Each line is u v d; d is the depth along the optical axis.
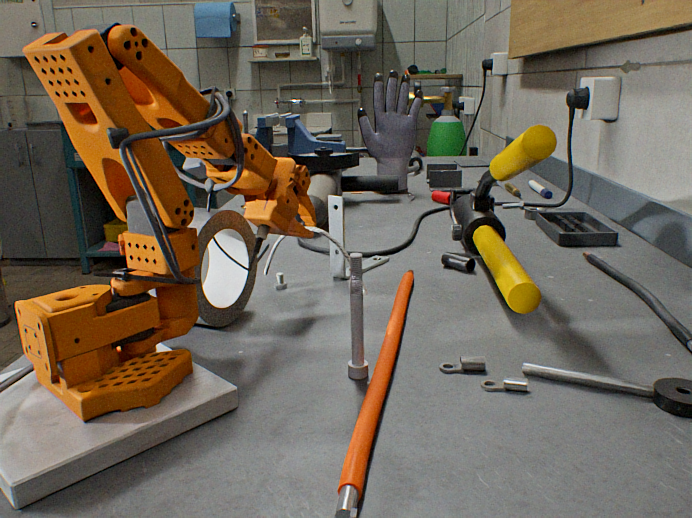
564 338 0.529
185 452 0.377
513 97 1.761
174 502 0.331
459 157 1.808
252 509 0.324
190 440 0.389
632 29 0.820
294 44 3.771
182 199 0.421
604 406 0.418
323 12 3.431
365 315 0.592
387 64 3.769
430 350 0.511
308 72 3.815
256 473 0.354
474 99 2.522
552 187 1.269
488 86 2.196
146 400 0.394
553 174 1.297
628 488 0.334
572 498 0.327
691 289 0.642
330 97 3.850
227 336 0.550
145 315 0.424
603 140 1.034
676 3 0.696
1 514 0.325
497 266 0.615
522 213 1.028
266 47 3.699
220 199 4.094
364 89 3.822
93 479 0.353
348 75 3.804
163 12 3.768
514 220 0.978
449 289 0.661
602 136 1.039
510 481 0.342
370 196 1.217
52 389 0.412
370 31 3.446
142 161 0.388
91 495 0.339
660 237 0.791
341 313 0.599
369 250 0.823
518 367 0.477
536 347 0.512
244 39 3.783
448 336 0.539
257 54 3.692
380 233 0.915
